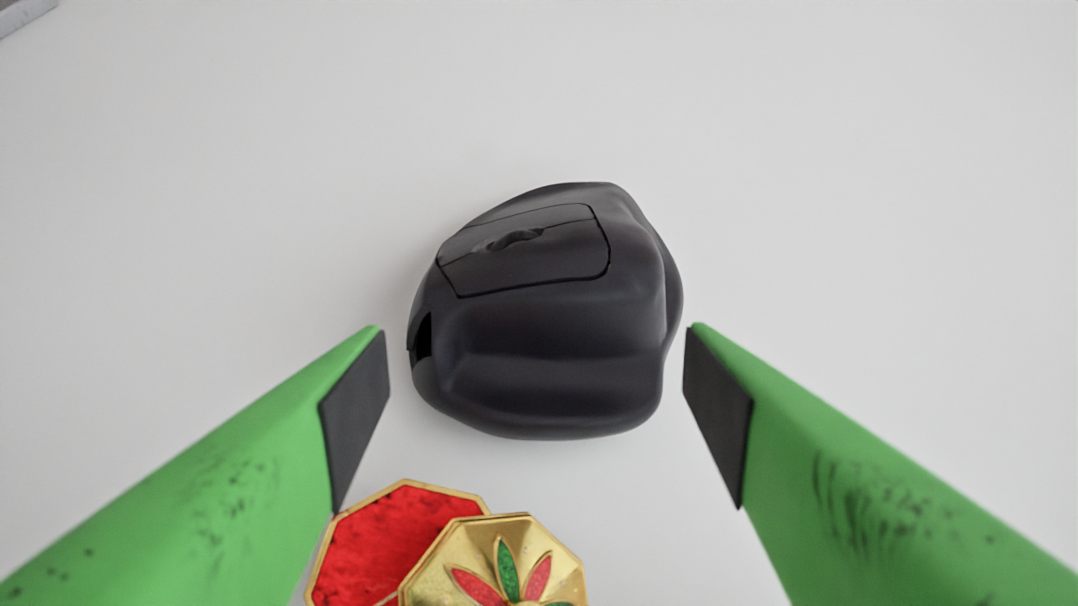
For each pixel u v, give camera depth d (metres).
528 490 0.219
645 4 0.422
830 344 0.271
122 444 0.211
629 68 0.374
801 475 0.087
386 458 0.220
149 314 0.242
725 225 0.305
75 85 0.317
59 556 0.060
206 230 0.269
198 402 0.223
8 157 0.282
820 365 0.263
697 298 0.277
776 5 0.446
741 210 0.313
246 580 0.076
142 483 0.076
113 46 0.339
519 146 0.322
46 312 0.237
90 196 0.273
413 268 0.269
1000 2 0.518
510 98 0.344
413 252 0.274
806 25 0.434
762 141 0.347
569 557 0.195
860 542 0.070
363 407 0.130
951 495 0.072
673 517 0.219
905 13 0.470
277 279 0.258
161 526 0.067
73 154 0.287
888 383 0.262
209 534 0.069
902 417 0.253
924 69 0.421
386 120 0.323
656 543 0.213
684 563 0.210
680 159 0.330
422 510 0.196
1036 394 0.267
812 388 0.256
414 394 0.236
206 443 0.087
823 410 0.098
